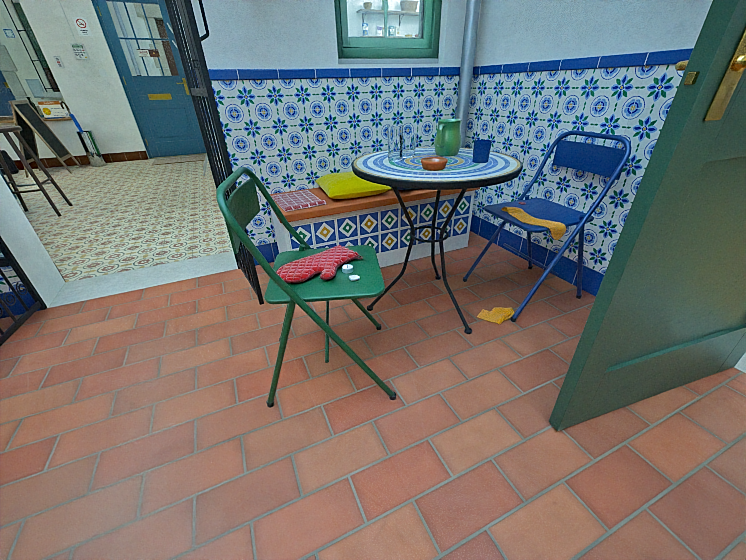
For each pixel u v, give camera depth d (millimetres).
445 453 1048
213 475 1008
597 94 1540
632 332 967
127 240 2583
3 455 1086
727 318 1122
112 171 4742
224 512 921
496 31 1968
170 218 2996
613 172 1409
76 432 1149
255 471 1015
